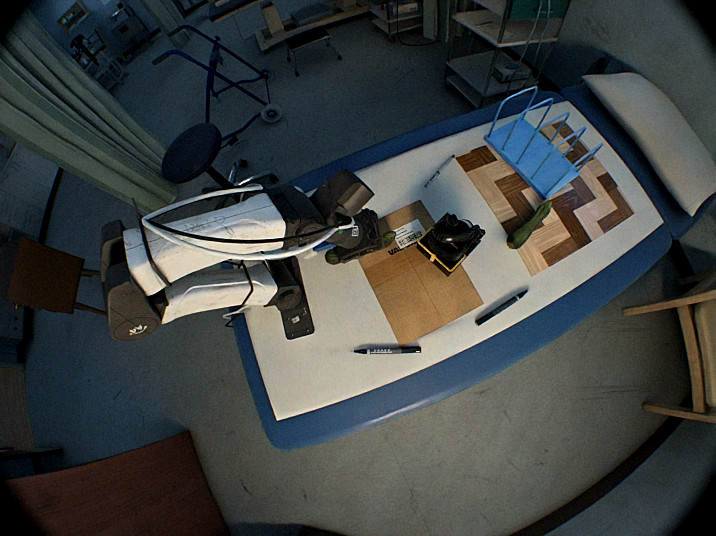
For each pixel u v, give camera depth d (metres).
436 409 0.977
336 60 1.805
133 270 0.193
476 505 0.800
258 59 2.046
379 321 0.534
